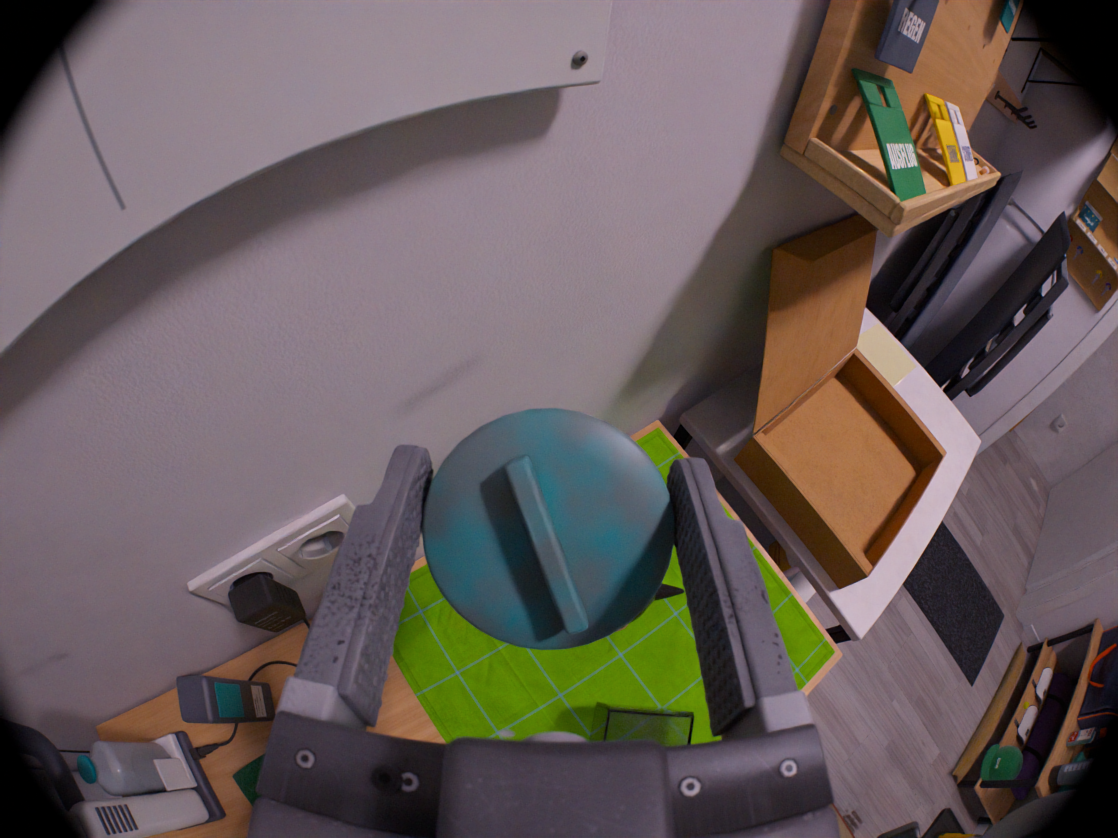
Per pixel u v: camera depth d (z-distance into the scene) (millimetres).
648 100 188
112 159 68
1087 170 489
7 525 106
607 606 153
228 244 130
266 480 239
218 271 135
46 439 111
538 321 287
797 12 167
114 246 86
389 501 134
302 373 202
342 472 282
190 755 296
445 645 422
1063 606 985
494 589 152
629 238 272
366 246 173
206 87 74
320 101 102
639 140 208
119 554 186
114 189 74
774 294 405
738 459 566
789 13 166
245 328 162
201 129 83
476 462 150
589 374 385
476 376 294
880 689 1143
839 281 481
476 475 150
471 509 150
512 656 422
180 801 232
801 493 489
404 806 58
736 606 110
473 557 151
